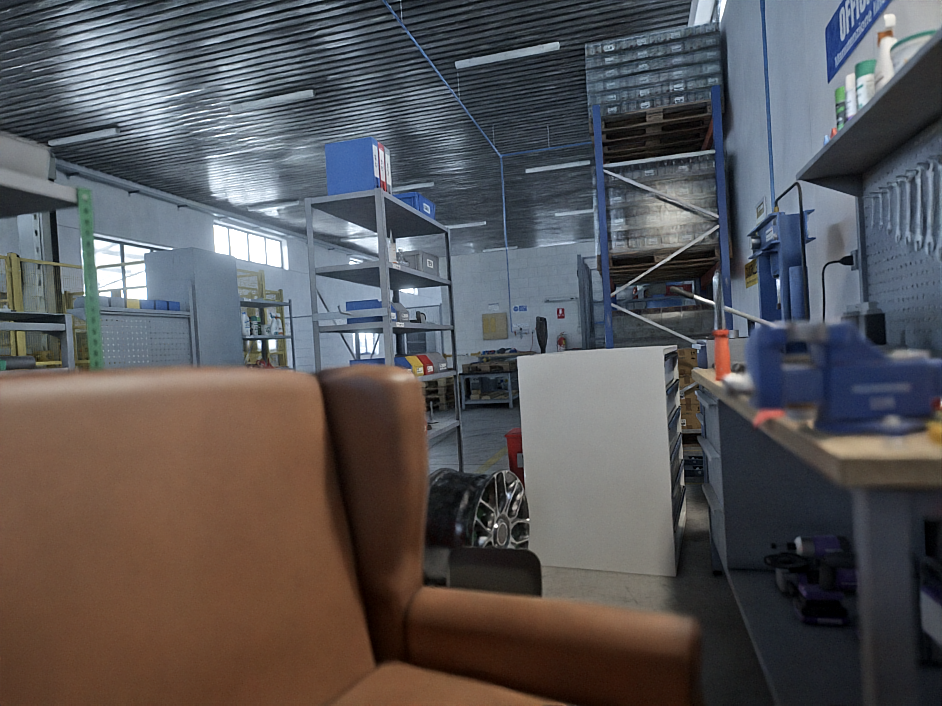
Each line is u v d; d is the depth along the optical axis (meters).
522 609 0.989
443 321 12.869
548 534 2.795
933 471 0.688
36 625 0.654
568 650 0.924
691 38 5.500
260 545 0.919
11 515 0.665
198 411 0.896
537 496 2.809
